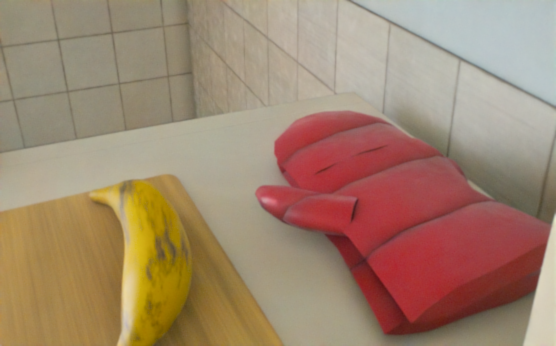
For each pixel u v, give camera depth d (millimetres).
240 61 1453
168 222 457
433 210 489
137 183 513
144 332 397
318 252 530
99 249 513
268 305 474
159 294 409
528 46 598
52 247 516
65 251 511
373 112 770
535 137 606
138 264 427
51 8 1717
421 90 775
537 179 614
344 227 499
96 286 473
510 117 634
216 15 1569
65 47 1777
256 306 451
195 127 742
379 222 488
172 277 424
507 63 629
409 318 413
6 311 451
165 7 1830
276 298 481
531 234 455
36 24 1722
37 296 464
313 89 1087
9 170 660
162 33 1861
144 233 449
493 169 674
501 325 452
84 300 459
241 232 556
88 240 524
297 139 612
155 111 1963
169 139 716
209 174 646
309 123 636
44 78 1794
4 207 598
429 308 412
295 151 596
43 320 442
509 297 466
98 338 426
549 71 579
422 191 512
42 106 1827
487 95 661
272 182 630
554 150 586
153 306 404
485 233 458
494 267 429
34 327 436
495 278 432
